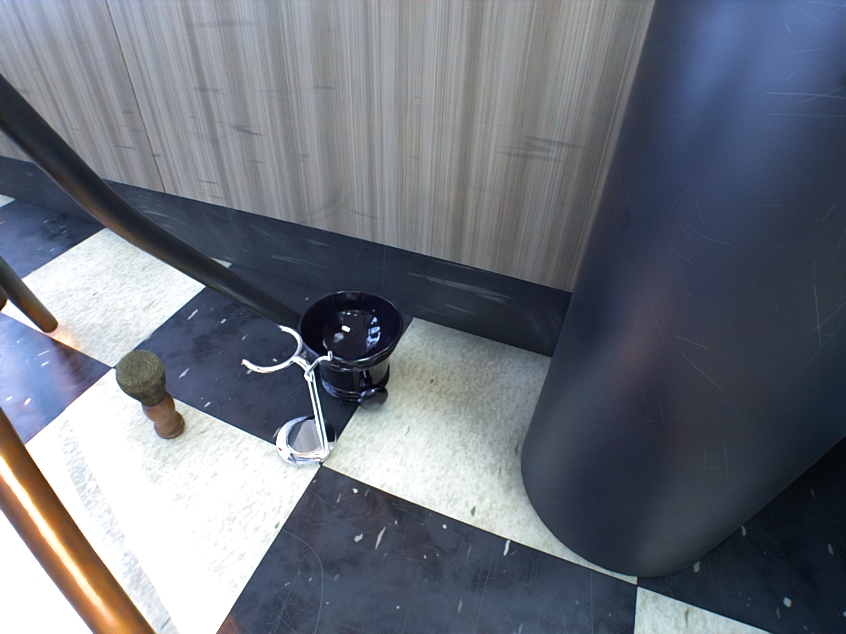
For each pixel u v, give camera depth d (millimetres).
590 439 303
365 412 490
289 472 433
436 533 391
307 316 488
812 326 176
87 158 683
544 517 390
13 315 594
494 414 491
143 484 415
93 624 216
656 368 236
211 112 530
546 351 552
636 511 299
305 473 433
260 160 547
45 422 463
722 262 187
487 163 438
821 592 344
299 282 656
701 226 189
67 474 418
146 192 673
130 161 645
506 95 391
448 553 378
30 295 473
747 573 359
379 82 429
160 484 416
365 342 514
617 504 307
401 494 419
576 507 343
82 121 634
